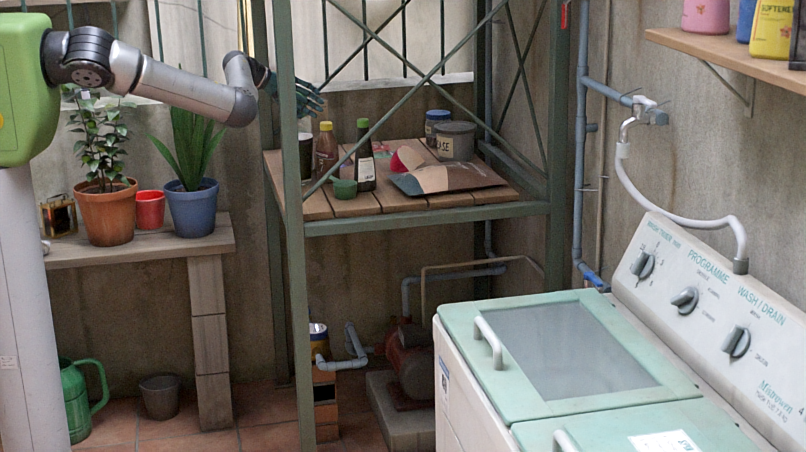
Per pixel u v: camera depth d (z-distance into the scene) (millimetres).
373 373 3340
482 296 3503
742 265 1712
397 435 2989
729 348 1643
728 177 1936
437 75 3437
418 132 3346
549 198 2701
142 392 3230
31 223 2286
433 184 2713
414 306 3539
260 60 3097
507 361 1771
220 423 3193
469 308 1983
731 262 1774
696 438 1515
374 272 3468
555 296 2027
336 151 2822
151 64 2256
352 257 3434
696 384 1682
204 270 3027
